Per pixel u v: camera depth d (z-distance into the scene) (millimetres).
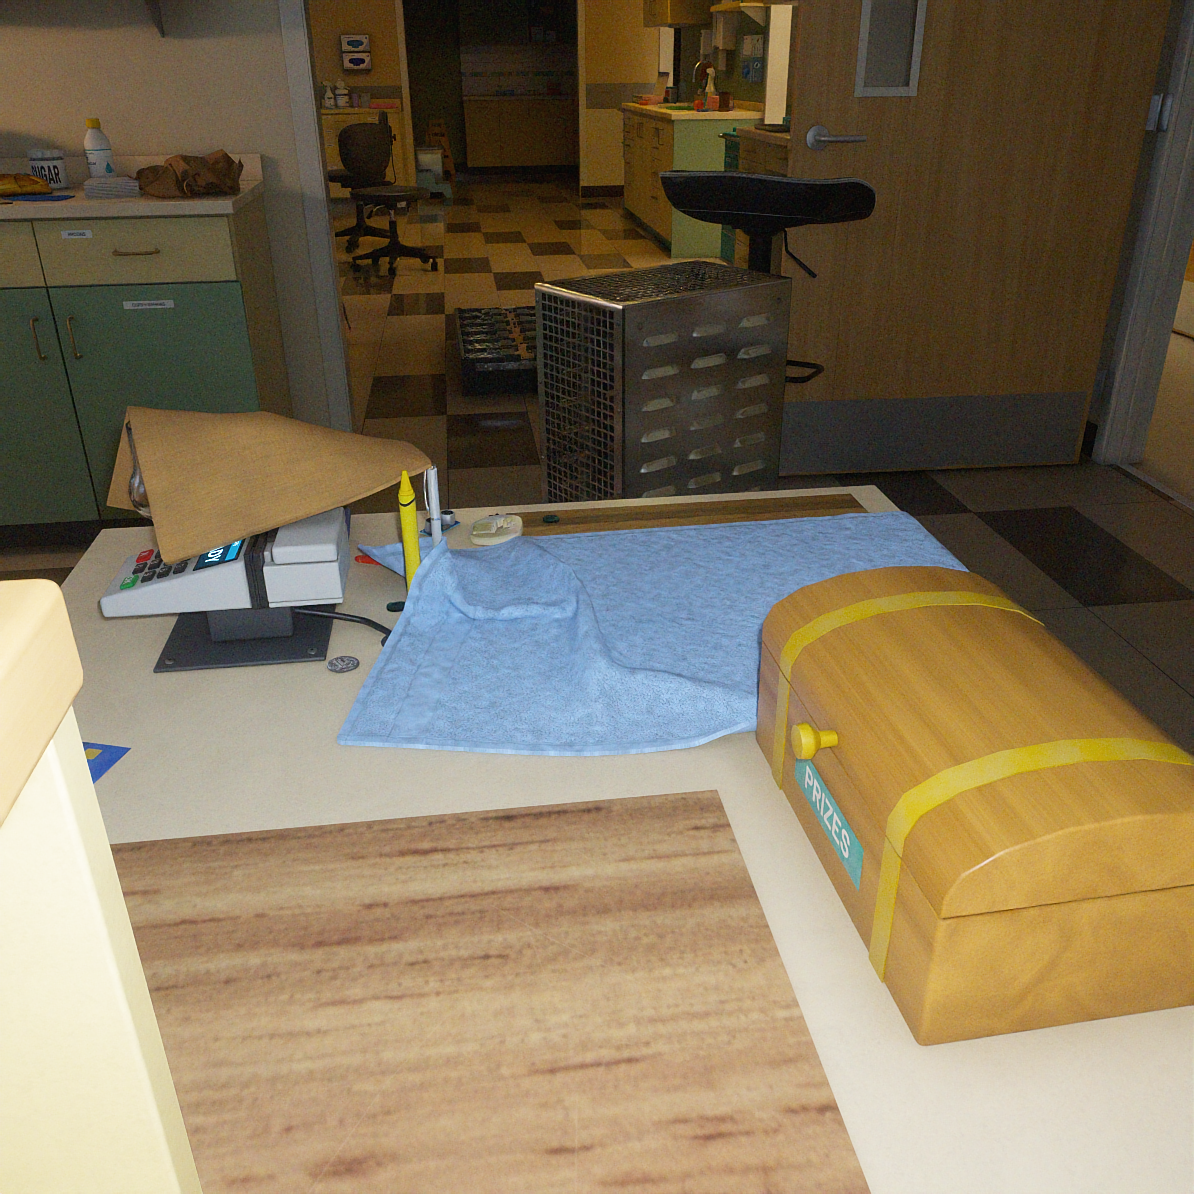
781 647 707
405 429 3868
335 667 878
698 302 1943
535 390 4295
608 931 609
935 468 3415
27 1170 313
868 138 2953
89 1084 301
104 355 2682
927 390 3296
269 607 906
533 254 7402
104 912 279
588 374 2193
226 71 2898
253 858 667
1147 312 3259
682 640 906
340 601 888
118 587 873
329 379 3293
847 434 3332
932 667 619
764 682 748
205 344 2703
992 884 495
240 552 881
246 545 892
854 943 603
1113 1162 482
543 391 2114
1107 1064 529
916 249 3101
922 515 3101
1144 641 2417
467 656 889
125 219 2553
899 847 538
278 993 570
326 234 3108
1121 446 3449
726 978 577
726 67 7704
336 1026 550
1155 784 517
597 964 587
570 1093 513
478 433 3819
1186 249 3187
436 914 622
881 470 3399
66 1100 303
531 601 973
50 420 2734
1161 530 2985
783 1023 550
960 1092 515
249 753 774
